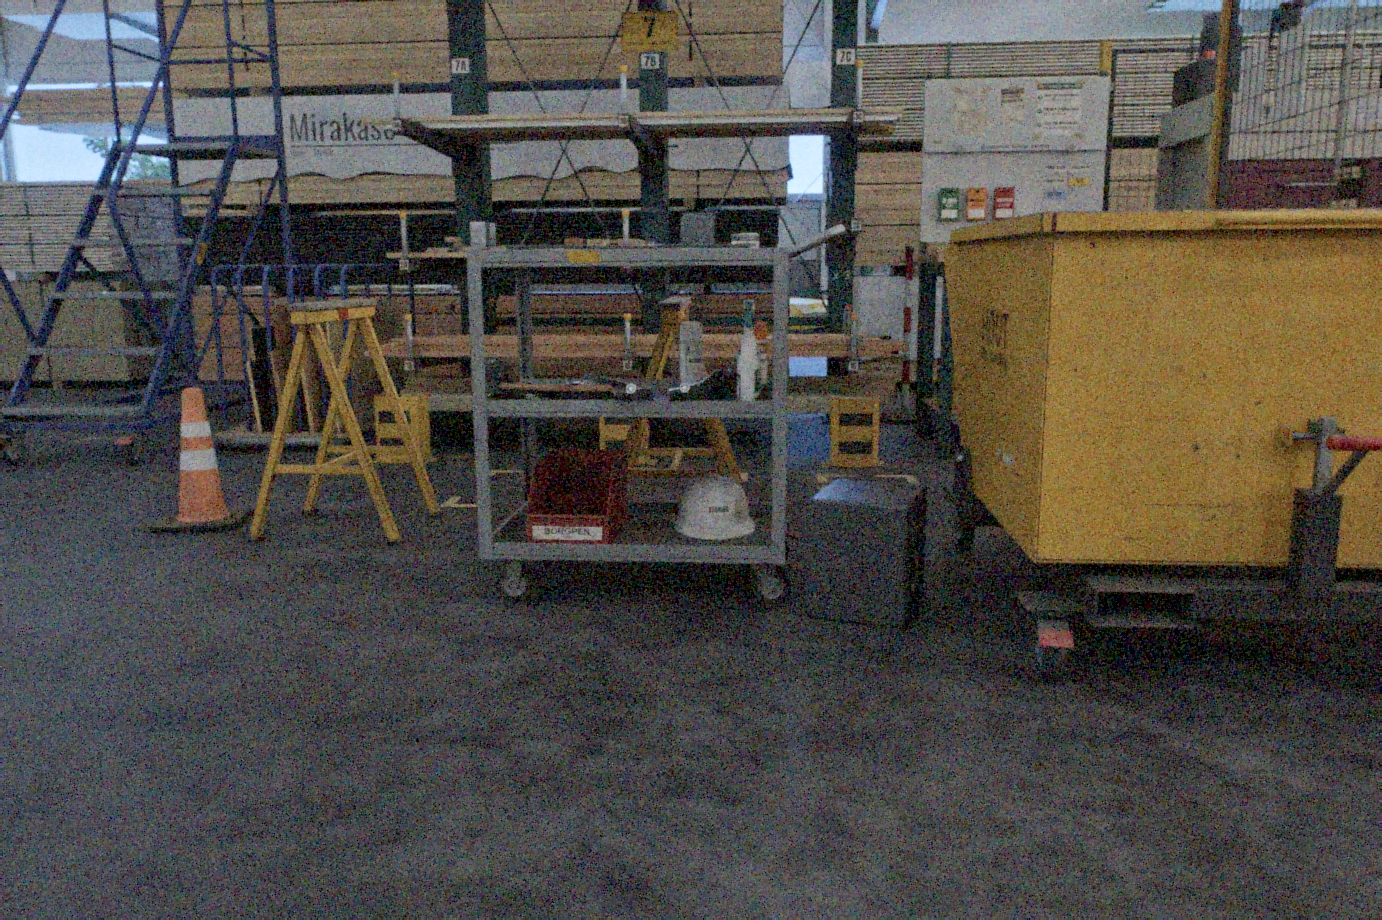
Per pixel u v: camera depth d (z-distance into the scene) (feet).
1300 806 5.467
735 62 22.360
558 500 9.898
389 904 4.679
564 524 8.747
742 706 6.753
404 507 12.423
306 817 5.425
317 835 5.252
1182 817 5.366
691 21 22.295
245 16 23.108
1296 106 10.871
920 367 17.241
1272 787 5.666
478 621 8.408
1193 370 6.572
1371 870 4.888
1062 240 6.504
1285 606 6.680
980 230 8.381
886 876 4.867
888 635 8.027
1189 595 6.692
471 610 8.679
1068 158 16.449
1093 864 4.952
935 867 4.937
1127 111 22.060
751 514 9.986
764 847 5.116
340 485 13.706
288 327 17.005
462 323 18.778
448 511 12.205
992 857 5.017
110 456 15.950
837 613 8.320
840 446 14.564
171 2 23.201
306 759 6.066
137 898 4.736
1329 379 6.514
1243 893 4.717
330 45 23.049
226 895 4.754
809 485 13.507
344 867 4.970
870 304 23.086
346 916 4.594
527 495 10.251
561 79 22.739
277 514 12.114
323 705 6.813
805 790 5.668
